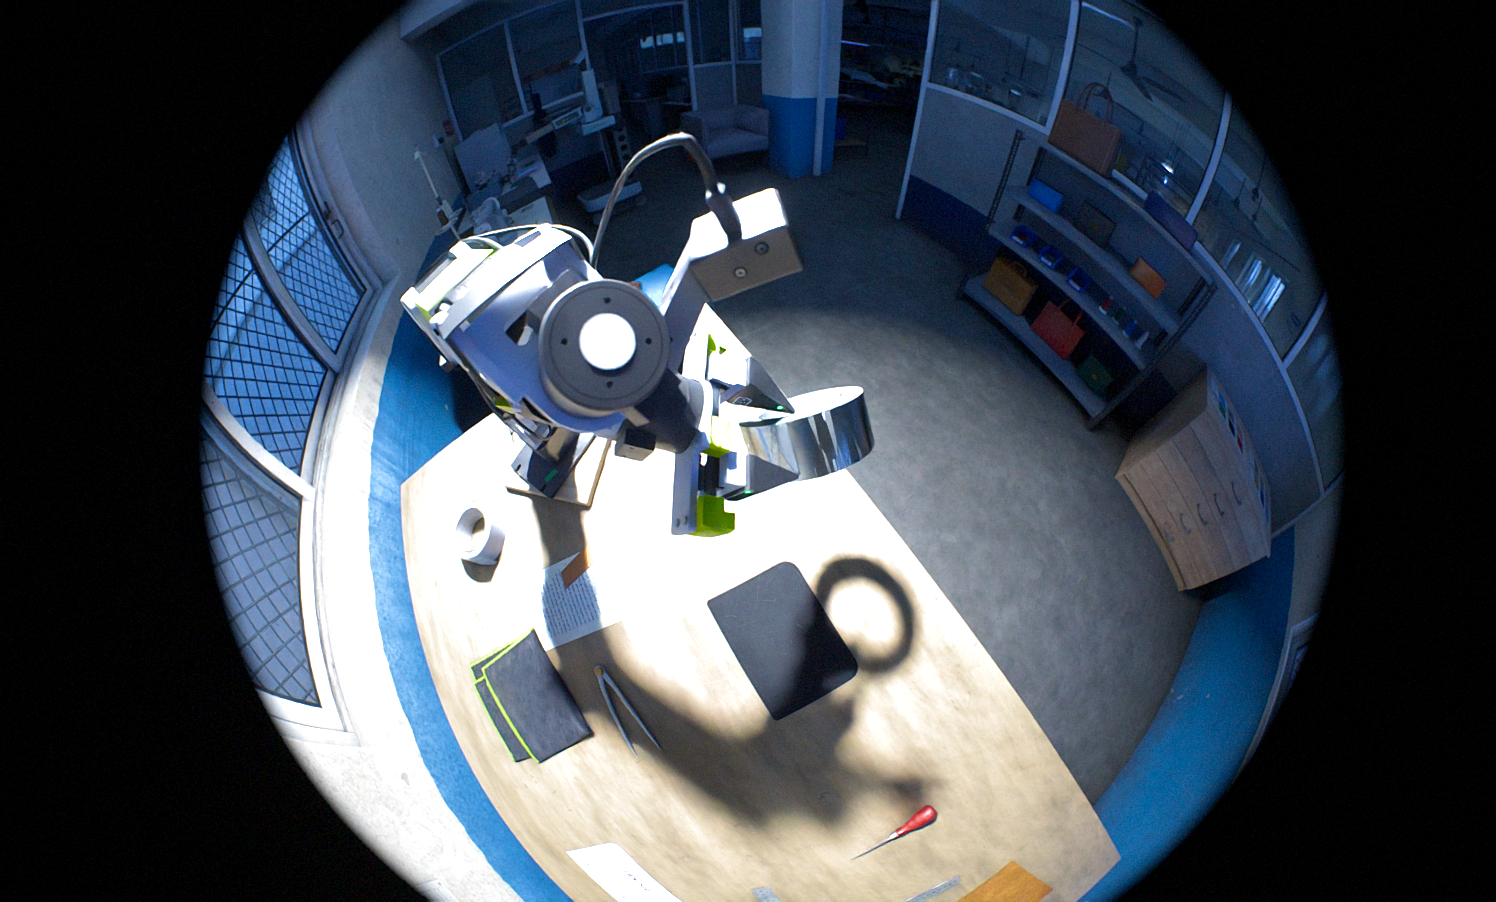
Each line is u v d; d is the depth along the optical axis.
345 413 0.431
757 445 0.302
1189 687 0.563
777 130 2.599
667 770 0.340
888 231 2.416
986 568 1.235
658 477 0.560
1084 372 1.540
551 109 2.022
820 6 1.347
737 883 0.228
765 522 0.525
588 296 0.125
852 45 7.077
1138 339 1.114
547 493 0.518
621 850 0.246
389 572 0.417
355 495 0.389
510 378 0.140
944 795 0.302
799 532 0.518
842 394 0.327
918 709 0.383
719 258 0.123
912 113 6.184
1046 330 1.652
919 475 1.441
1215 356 0.796
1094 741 0.739
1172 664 0.794
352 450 0.415
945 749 0.345
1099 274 1.359
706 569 0.491
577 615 0.448
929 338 1.830
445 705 0.327
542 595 0.459
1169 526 1.058
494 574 0.467
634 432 0.207
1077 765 0.696
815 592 0.475
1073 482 1.399
